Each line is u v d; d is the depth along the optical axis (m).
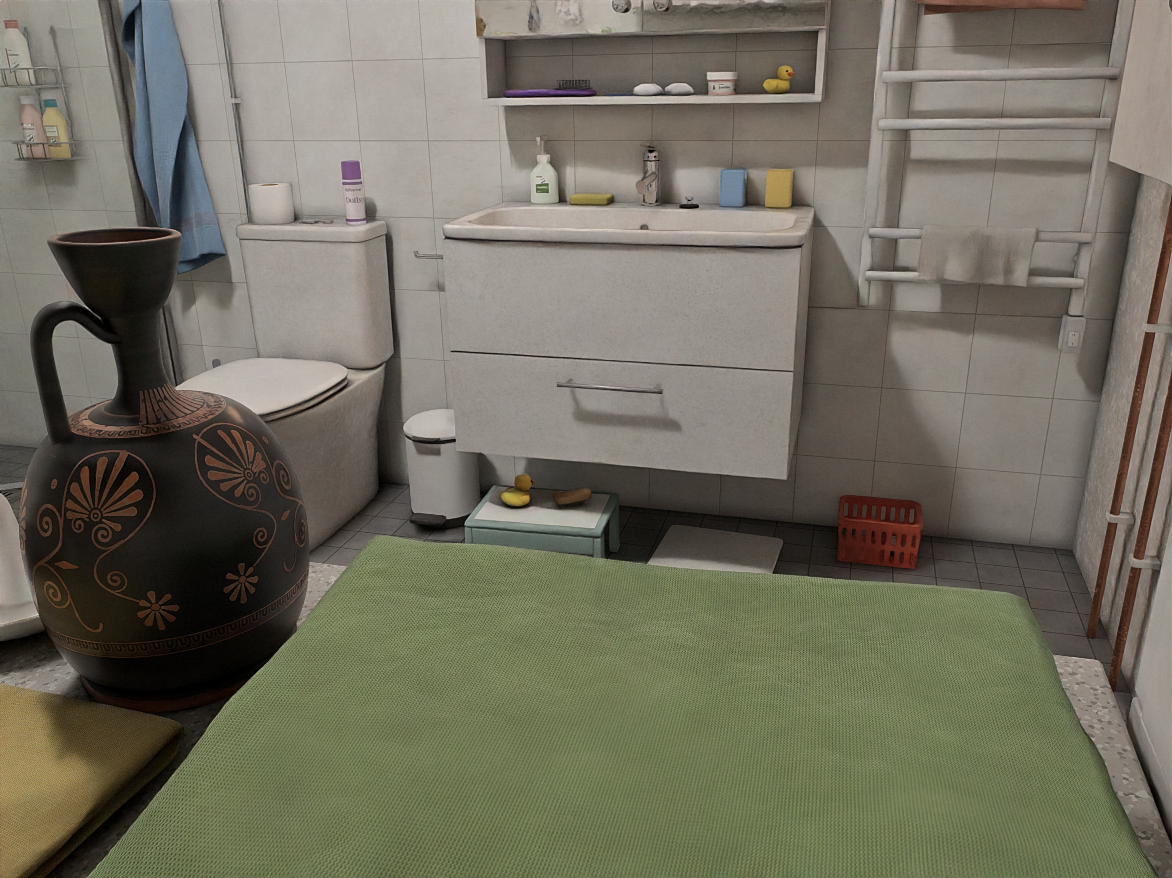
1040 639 0.343
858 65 2.228
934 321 2.380
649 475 2.733
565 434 2.258
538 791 0.278
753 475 2.168
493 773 0.284
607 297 2.115
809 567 2.425
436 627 0.357
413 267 2.704
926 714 0.306
